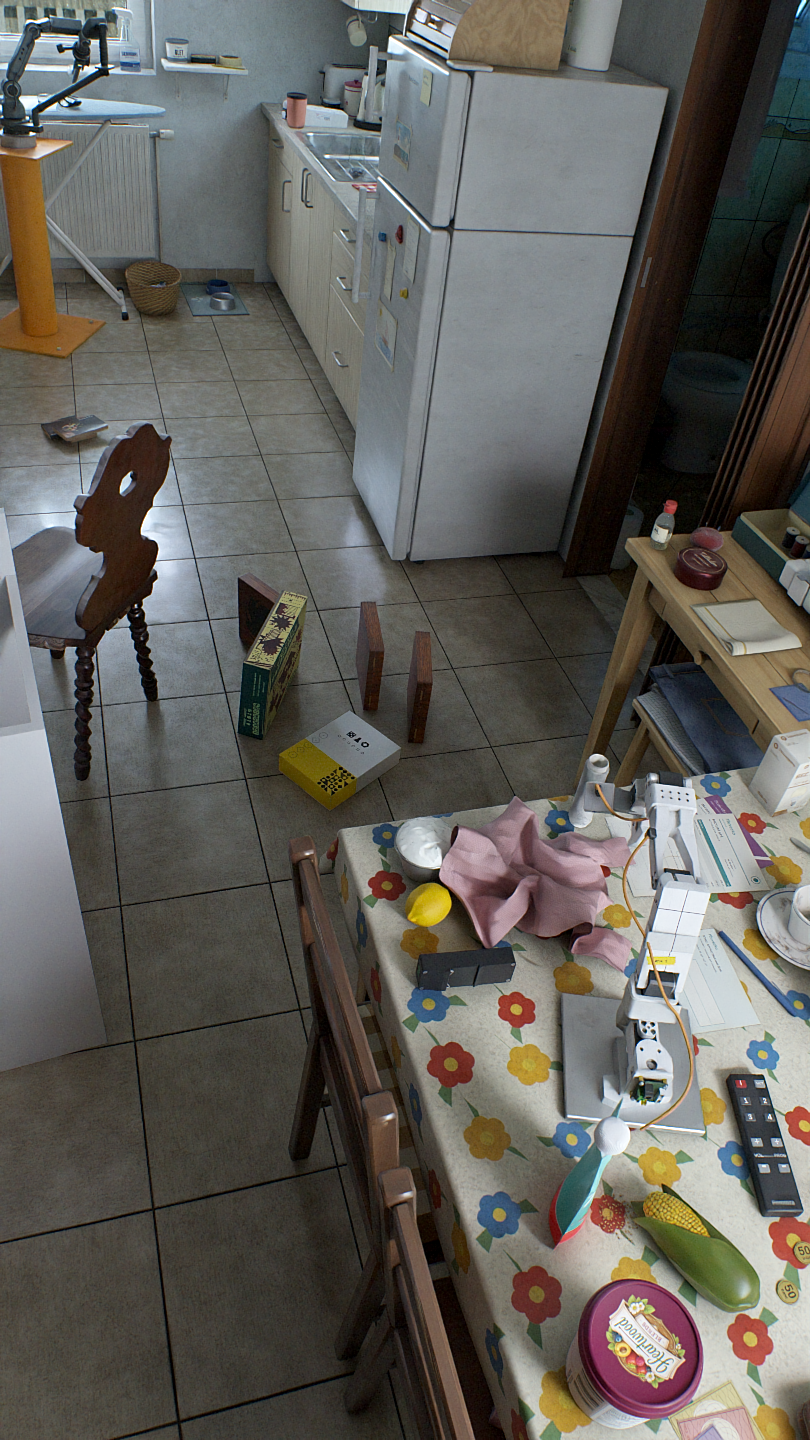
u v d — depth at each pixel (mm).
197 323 4618
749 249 3866
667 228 2566
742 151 2537
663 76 2494
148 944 2085
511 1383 915
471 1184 1045
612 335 2908
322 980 1262
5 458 3511
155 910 2151
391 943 1265
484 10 2282
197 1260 1632
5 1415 1433
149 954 2067
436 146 2402
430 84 2386
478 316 2708
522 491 3158
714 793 1536
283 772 2495
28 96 4116
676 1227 978
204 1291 1598
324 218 3814
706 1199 1058
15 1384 1465
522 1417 894
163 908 2157
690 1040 1191
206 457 3668
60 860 1517
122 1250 1630
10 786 1379
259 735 2569
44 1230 1639
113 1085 1845
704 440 3912
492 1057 1160
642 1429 887
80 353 4239
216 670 2769
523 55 2376
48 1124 1775
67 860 1523
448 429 2926
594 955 1272
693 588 1969
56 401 3880
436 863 1292
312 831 2369
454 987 1226
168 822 2340
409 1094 1173
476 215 2514
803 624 1921
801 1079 1179
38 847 1480
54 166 4411
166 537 3239
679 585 1975
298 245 4303
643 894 1367
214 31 4299
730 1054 1195
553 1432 879
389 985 1222
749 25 2266
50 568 2299
